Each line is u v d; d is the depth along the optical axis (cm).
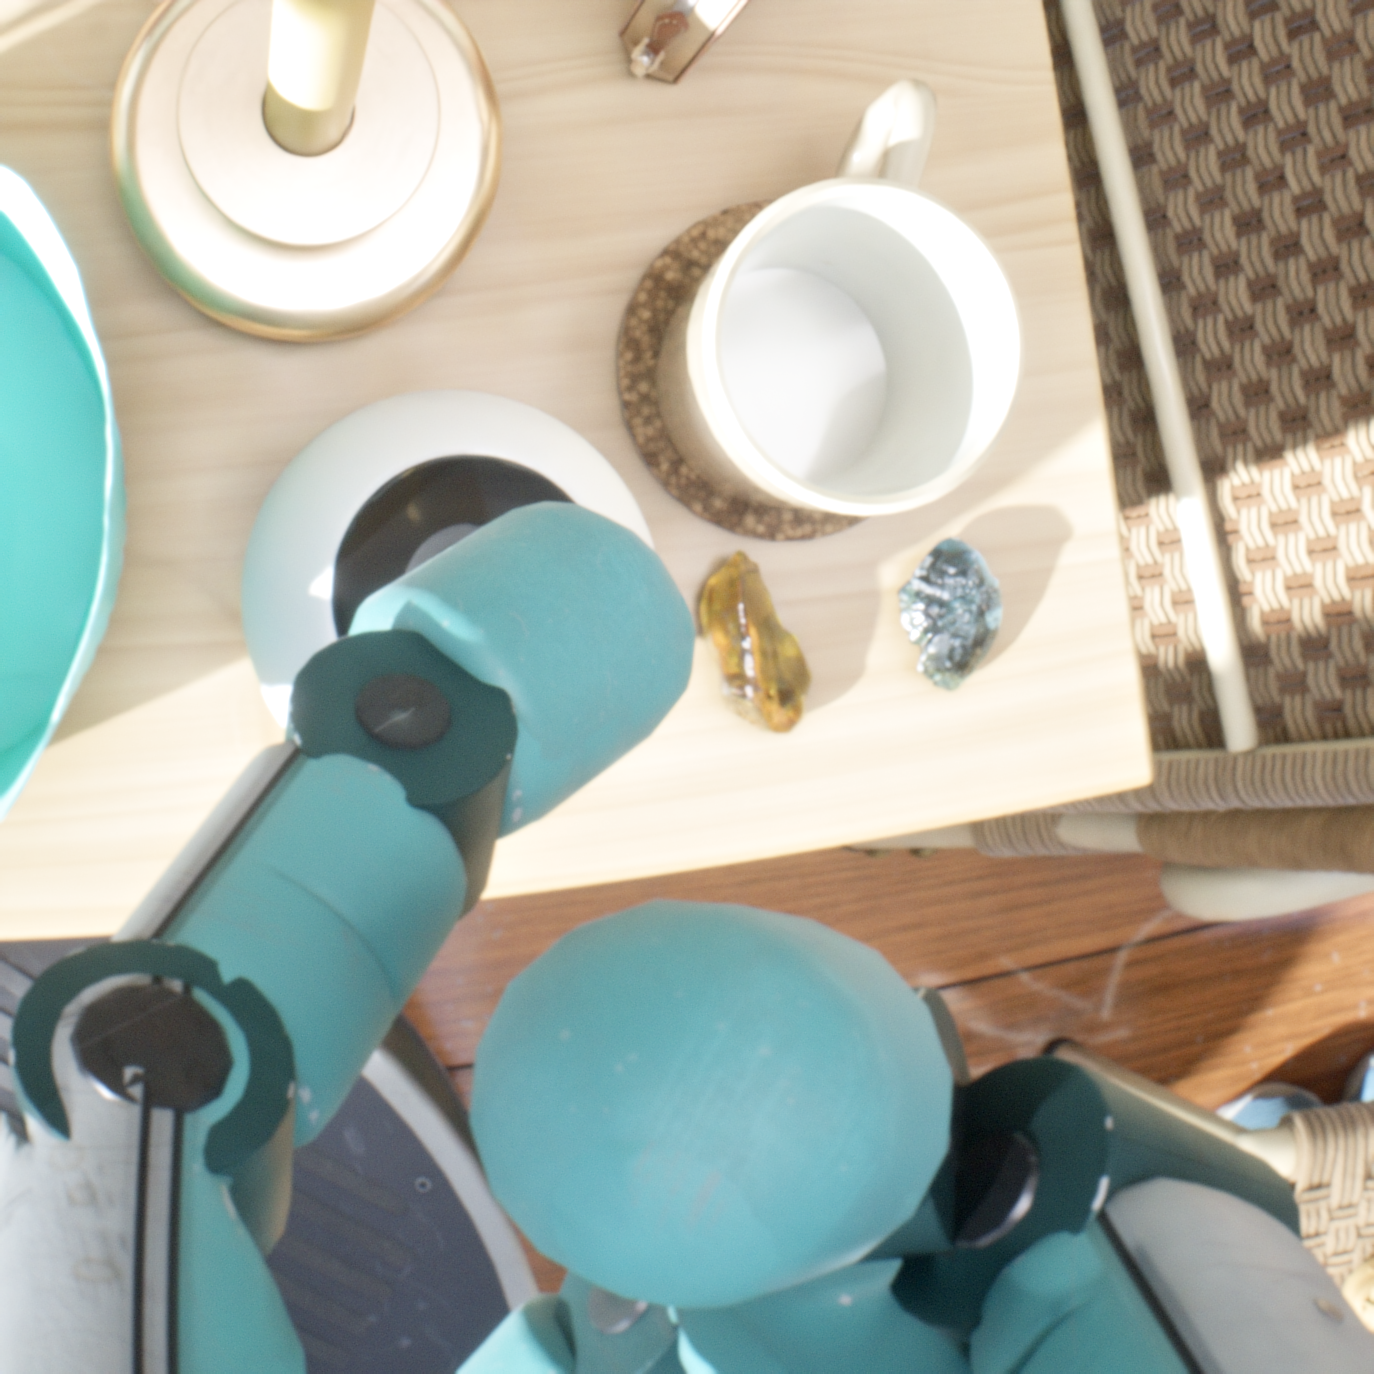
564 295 55.3
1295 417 82.2
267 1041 11.4
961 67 59.6
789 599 54.8
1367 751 77.2
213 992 11.6
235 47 49.0
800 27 58.7
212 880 12.5
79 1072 10.8
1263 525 83.4
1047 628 56.3
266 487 52.2
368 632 14.7
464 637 14.7
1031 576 56.5
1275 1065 116.4
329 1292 78.9
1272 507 83.2
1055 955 115.1
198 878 12.5
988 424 47.3
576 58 56.9
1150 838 91.6
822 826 53.5
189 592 51.1
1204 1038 115.9
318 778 13.4
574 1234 8.5
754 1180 8.4
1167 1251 9.3
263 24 49.3
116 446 43.2
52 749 49.2
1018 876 115.8
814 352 55.2
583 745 15.0
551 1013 9.0
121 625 50.4
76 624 49.8
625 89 57.1
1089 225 91.2
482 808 13.9
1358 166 78.6
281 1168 11.3
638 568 15.8
